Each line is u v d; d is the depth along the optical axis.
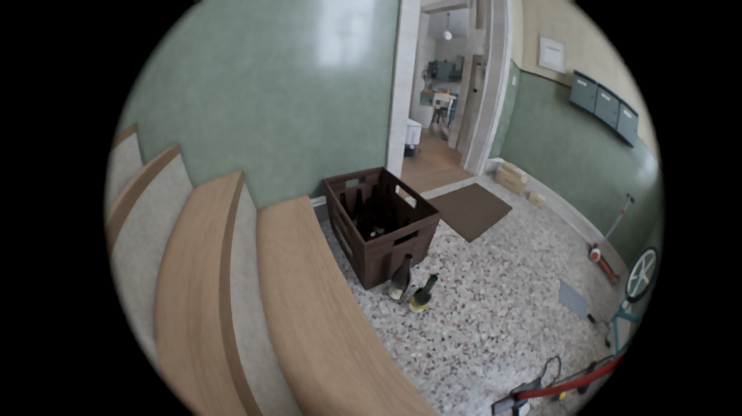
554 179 1.146
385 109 0.709
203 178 0.418
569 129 0.839
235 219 0.368
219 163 0.441
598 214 0.737
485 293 0.621
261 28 0.242
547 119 1.010
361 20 0.391
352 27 0.401
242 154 0.487
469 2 0.838
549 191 1.218
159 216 0.178
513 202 1.239
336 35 0.401
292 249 0.508
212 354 0.093
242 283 0.287
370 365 0.276
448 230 0.927
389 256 0.553
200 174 0.402
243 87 0.353
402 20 0.431
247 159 0.509
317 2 0.264
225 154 0.442
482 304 0.581
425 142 2.277
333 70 0.494
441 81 5.424
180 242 0.217
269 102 0.444
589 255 0.731
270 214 0.625
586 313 0.381
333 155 0.716
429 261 0.757
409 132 1.555
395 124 0.761
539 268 0.705
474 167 1.515
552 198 1.200
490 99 1.112
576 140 0.810
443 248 0.822
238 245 0.342
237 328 0.179
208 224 0.283
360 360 0.284
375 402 0.203
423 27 1.665
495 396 0.258
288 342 0.286
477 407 0.240
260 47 0.294
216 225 0.286
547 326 0.431
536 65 0.817
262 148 0.525
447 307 0.580
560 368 0.221
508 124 1.394
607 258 0.611
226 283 0.215
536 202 1.249
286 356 0.257
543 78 0.835
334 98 0.568
